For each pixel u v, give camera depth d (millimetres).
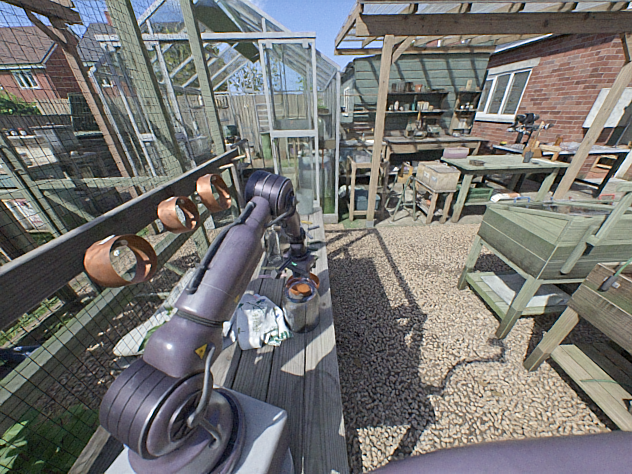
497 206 1476
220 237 288
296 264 704
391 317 1687
